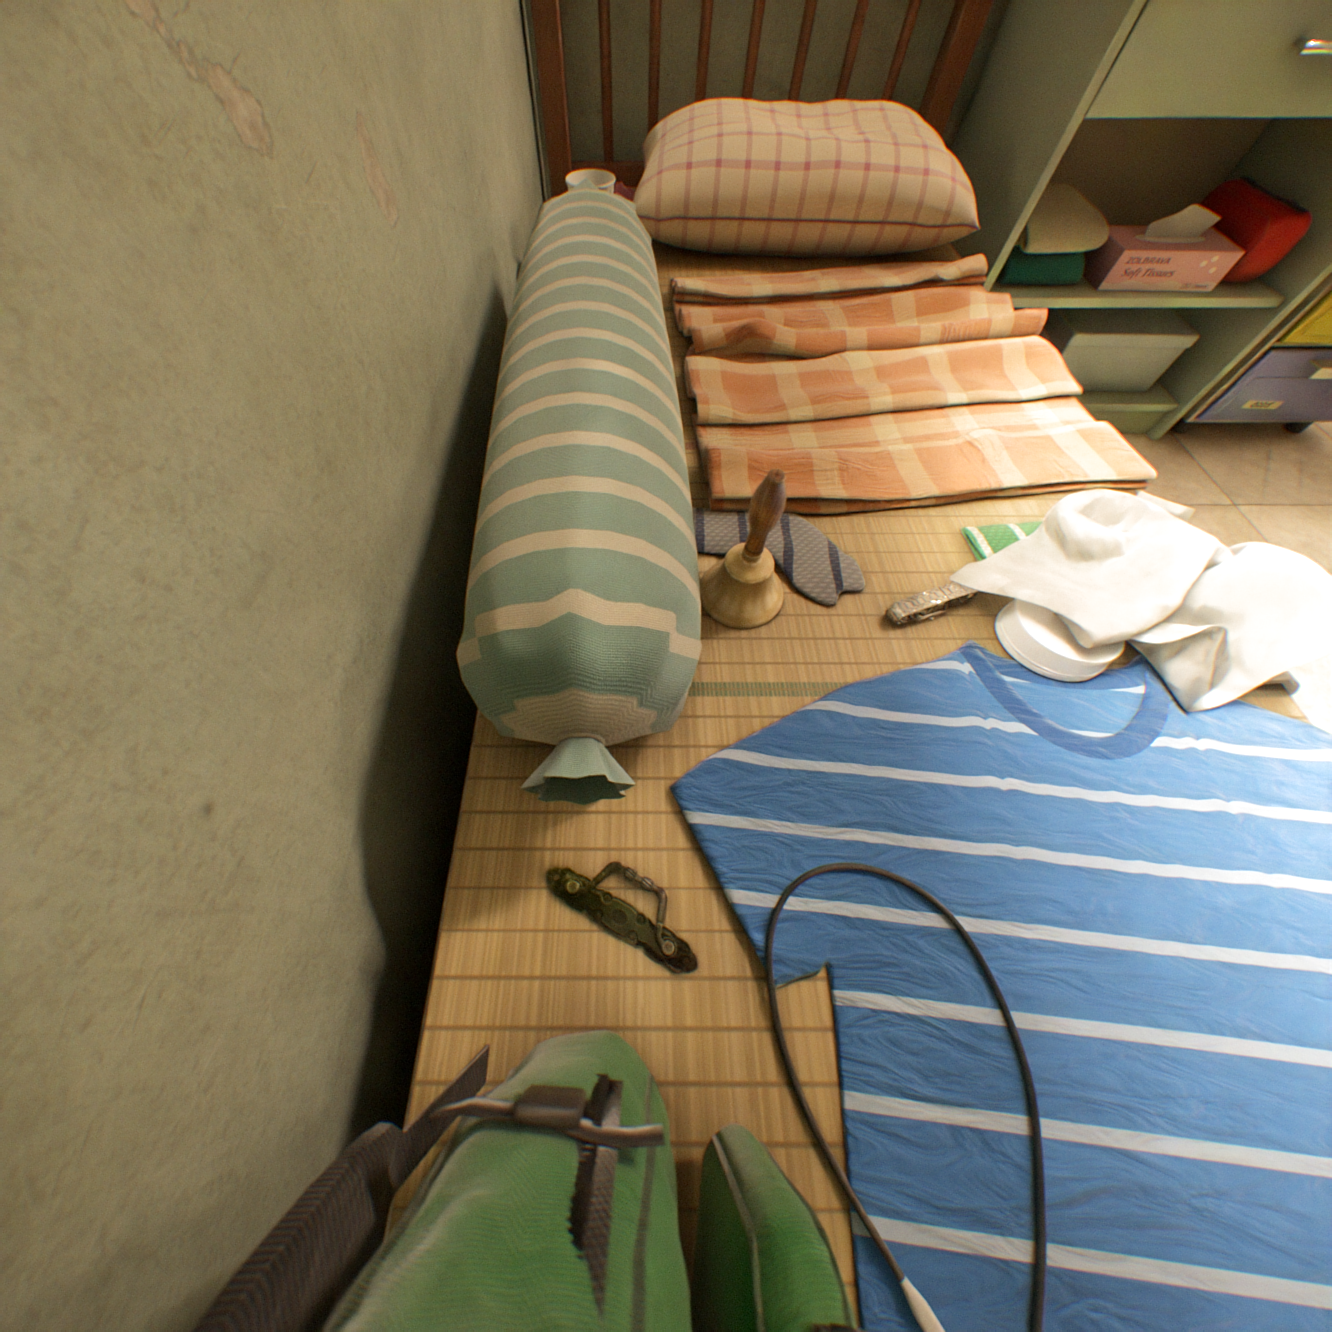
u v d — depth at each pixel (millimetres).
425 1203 138
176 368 222
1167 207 1155
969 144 1017
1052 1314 255
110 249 194
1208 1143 288
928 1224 271
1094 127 1043
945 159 778
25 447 167
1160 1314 255
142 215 207
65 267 179
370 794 387
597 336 447
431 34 501
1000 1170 282
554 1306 98
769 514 371
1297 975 330
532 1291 101
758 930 342
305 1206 146
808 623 482
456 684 575
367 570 382
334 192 340
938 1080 303
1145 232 1006
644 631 309
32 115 169
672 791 394
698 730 425
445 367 540
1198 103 764
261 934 274
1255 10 688
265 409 276
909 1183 280
